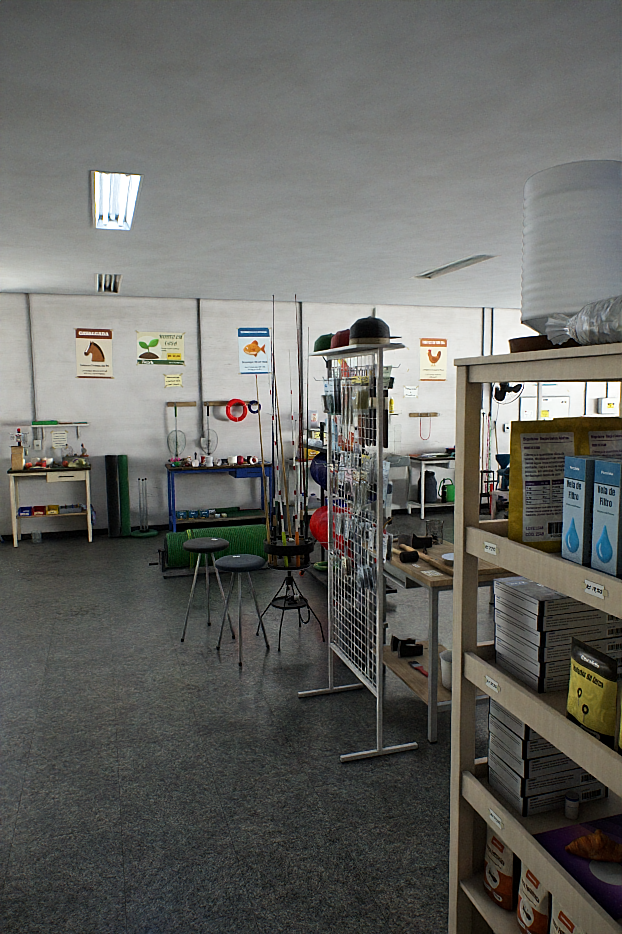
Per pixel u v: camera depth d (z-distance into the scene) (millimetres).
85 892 2423
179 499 8815
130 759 3300
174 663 4464
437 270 7076
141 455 8612
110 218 4908
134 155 3411
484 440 10078
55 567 6961
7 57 2406
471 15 2164
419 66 2502
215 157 3451
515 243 5548
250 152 3383
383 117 2965
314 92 2711
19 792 3035
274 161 3519
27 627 5179
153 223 4783
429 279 7310
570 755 1454
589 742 1394
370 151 3385
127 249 5641
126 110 2867
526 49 2384
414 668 3844
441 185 3958
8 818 2849
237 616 5388
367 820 2814
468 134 3172
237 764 3246
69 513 8034
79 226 4849
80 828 2780
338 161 3528
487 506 10200
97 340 8307
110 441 8480
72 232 5028
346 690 4038
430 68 2518
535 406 10259
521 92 2729
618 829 1712
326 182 3881
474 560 1854
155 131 3100
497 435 10135
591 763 1391
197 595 5955
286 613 5450
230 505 9027
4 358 8020
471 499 1831
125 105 2817
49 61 2438
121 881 2476
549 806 1793
